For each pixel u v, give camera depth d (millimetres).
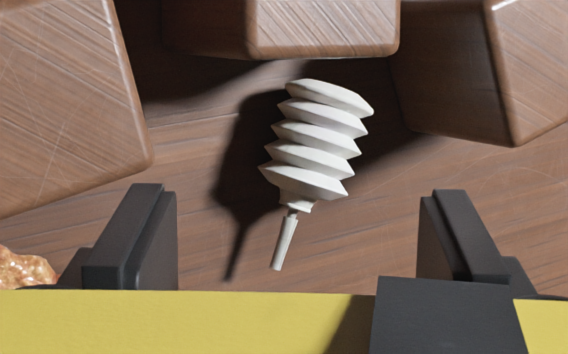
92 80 265
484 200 442
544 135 455
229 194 374
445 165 427
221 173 371
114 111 269
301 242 395
